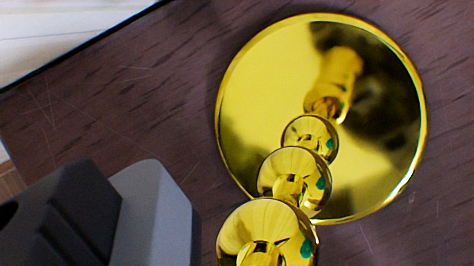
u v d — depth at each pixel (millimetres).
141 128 308
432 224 295
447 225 295
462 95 286
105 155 312
